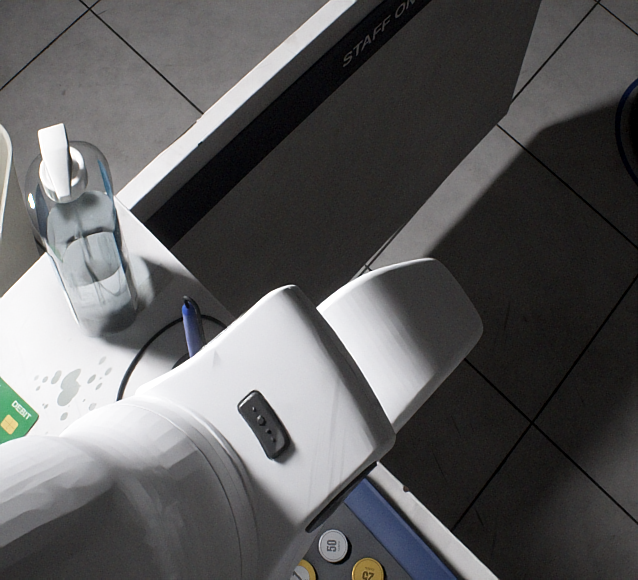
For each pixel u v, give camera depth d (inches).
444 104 60.67
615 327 73.66
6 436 31.21
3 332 32.60
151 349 32.62
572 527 67.76
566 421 70.70
